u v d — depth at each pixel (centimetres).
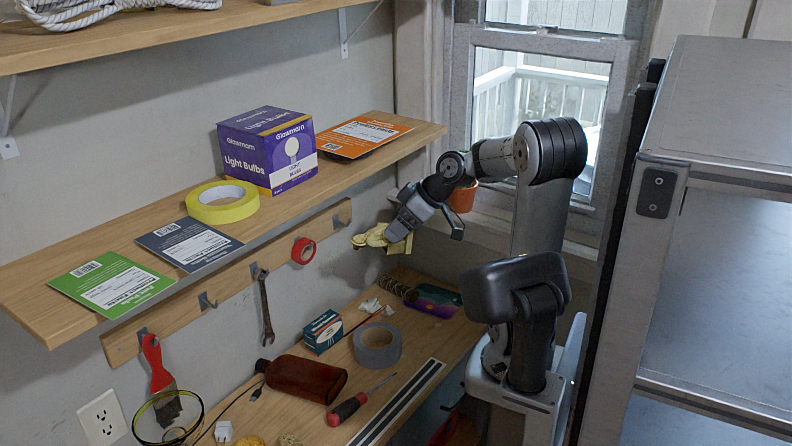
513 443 172.2
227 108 104.1
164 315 103.5
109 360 97.2
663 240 46.7
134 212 93.7
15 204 79.3
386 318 145.6
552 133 79.2
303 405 120.4
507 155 90.2
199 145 101.4
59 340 67.3
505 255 144.4
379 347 136.0
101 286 73.7
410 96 140.0
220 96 102.1
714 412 52.1
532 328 62.9
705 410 52.5
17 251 81.3
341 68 126.2
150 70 90.0
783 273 68.8
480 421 168.2
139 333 99.9
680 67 67.2
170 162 97.6
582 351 90.0
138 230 88.3
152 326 102.0
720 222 80.0
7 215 78.9
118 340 97.1
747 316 61.7
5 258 80.3
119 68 85.9
